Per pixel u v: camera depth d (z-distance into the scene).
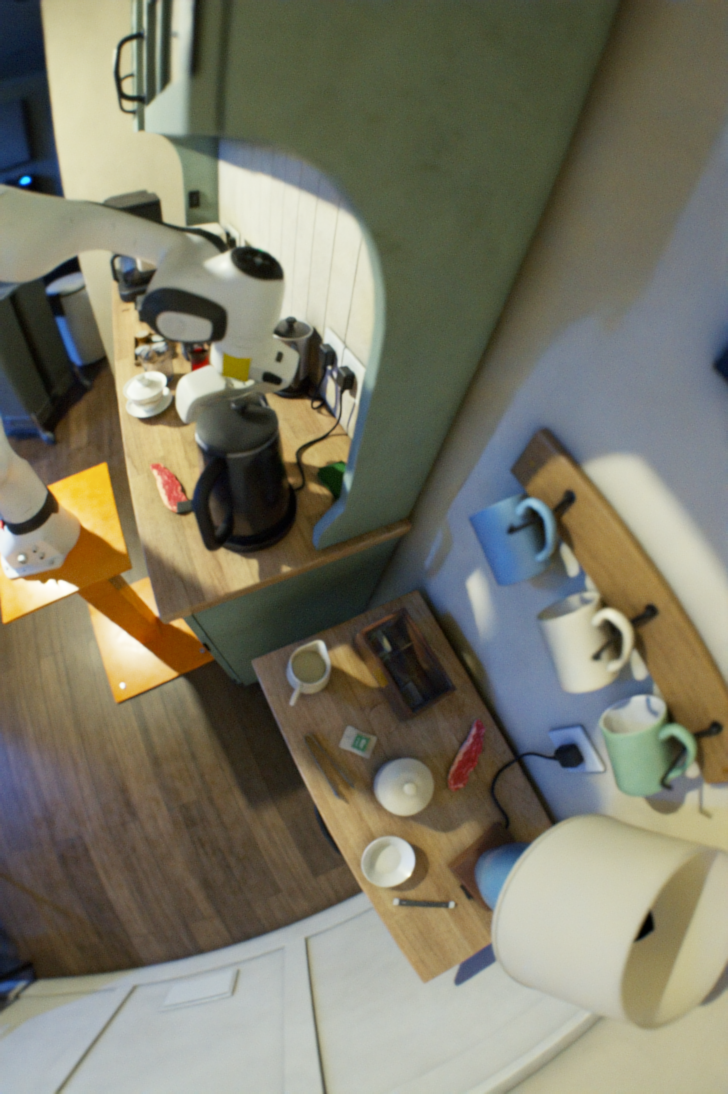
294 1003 0.468
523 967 0.220
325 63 0.116
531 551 0.408
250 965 0.690
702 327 0.201
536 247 0.305
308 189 0.574
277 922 0.900
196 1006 0.485
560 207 0.258
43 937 0.643
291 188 0.626
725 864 0.187
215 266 0.358
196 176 0.986
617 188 0.200
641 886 0.188
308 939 0.790
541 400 0.386
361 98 0.143
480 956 0.473
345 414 0.793
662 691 0.314
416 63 0.126
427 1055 0.246
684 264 0.189
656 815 0.348
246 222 0.930
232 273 0.356
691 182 0.143
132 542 1.566
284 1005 0.465
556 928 0.217
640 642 0.333
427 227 0.248
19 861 0.790
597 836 0.293
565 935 0.203
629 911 0.174
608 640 0.320
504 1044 0.216
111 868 0.890
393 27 0.100
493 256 0.295
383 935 0.699
